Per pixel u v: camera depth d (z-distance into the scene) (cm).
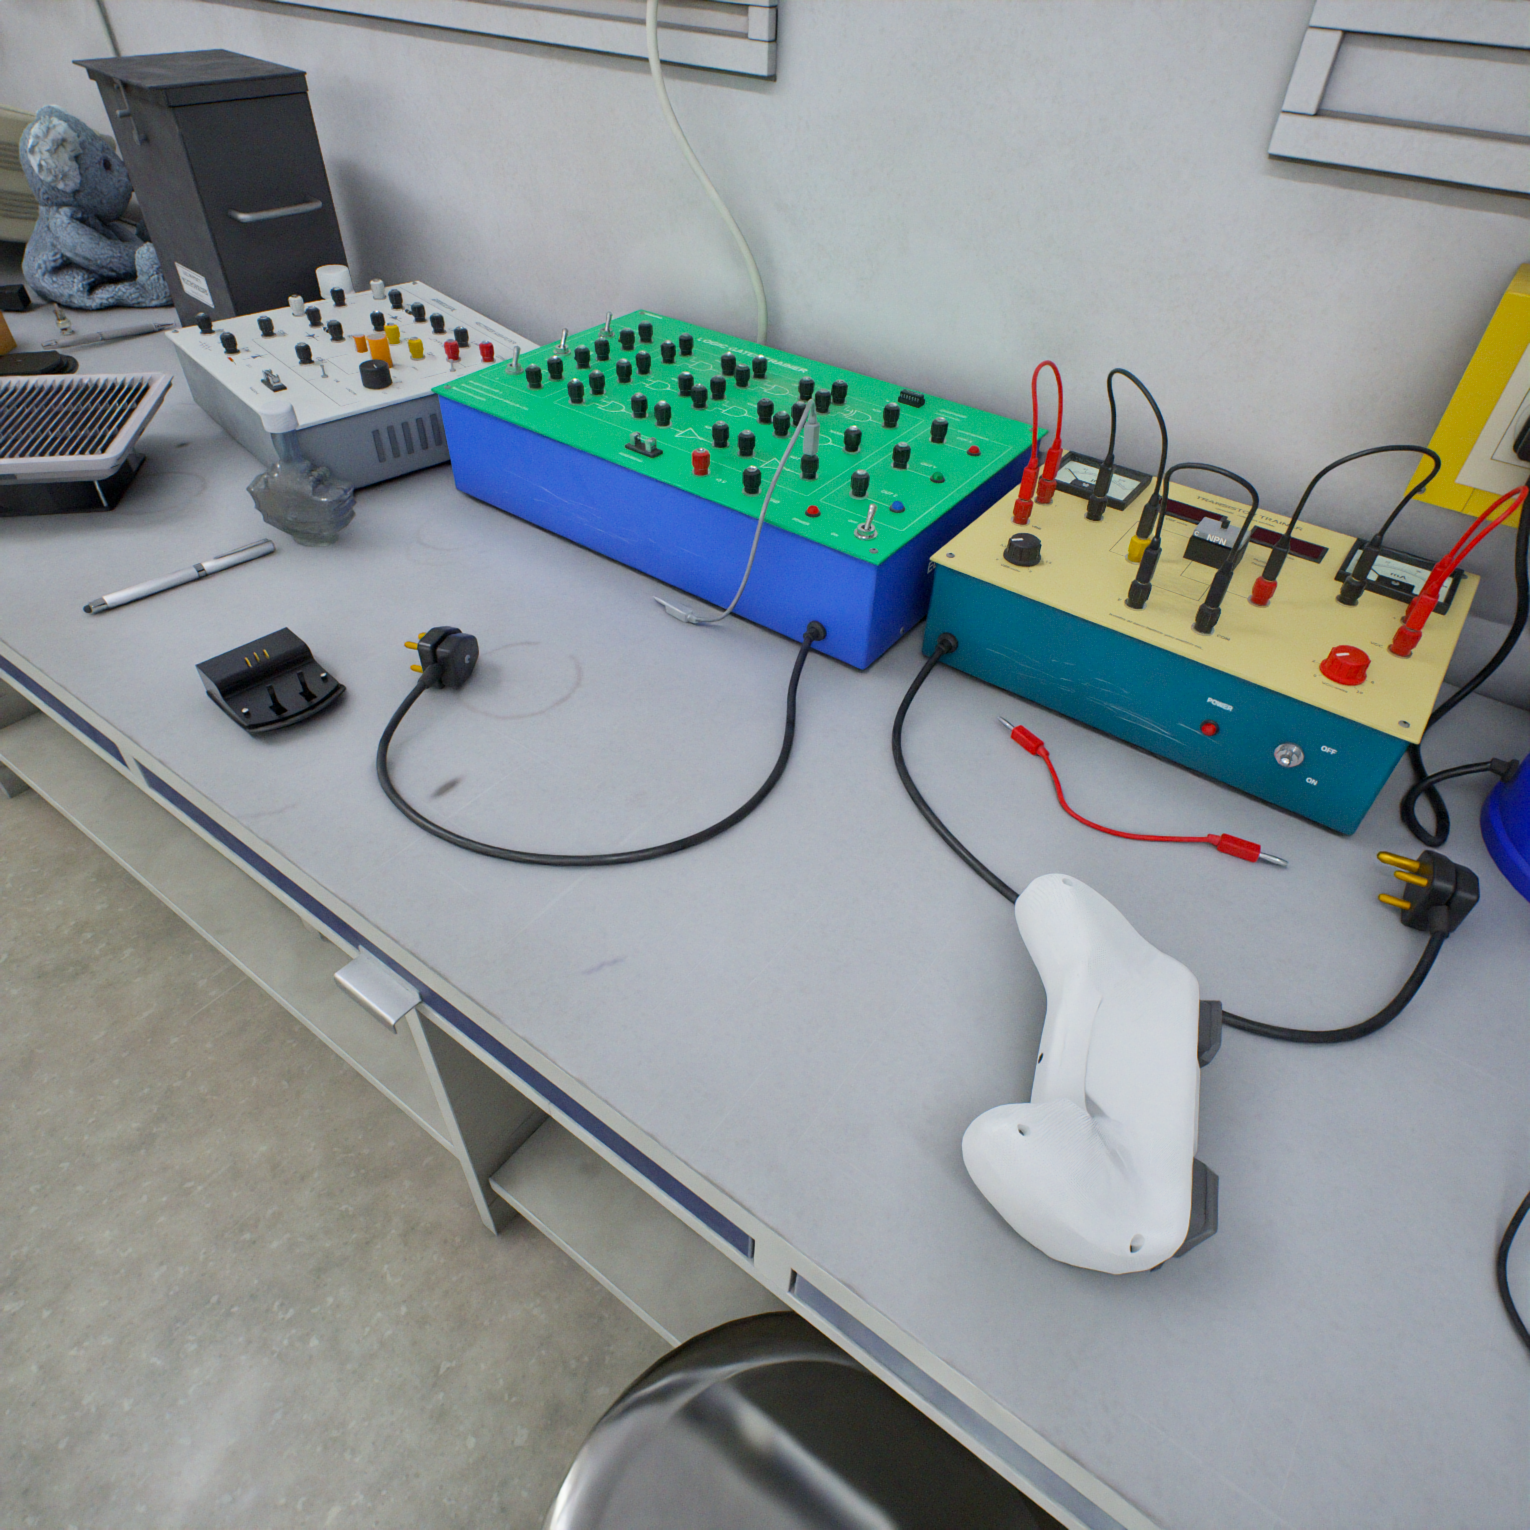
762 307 88.2
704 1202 50.1
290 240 101.7
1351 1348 38.4
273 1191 114.1
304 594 74.8
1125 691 61.9
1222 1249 41.1
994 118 70.2
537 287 105.4
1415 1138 44.9
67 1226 110.6
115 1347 101.9
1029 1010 49.4
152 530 81.1
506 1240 110.9
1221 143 63.1
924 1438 56.1
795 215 83.3
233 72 93.6
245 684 63.9
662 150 87.6
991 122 70.4
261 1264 108.2
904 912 53.8
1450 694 69.7
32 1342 102.0
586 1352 102.8
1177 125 64.0
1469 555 67.0
